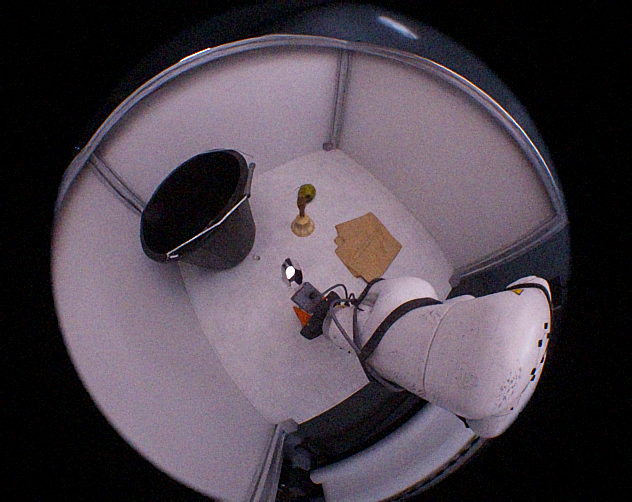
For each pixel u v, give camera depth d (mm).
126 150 153
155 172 295
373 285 224
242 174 285
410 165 451
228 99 273
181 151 317
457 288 1354
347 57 237
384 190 615
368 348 125
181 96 167
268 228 541
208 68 138
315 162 661
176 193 353
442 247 519
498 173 171
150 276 297
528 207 109
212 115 289
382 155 529
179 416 115
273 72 254
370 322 157
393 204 591
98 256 115
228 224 298
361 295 240
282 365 397
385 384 96
